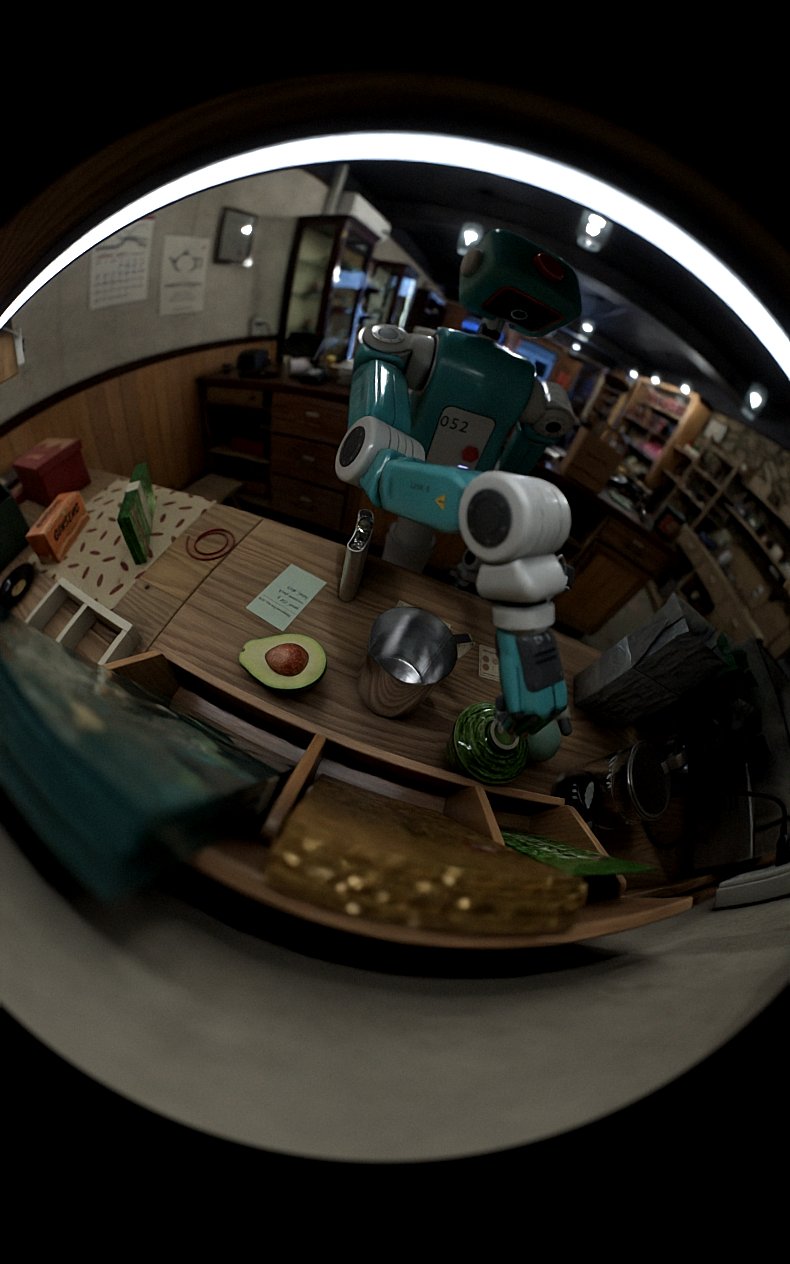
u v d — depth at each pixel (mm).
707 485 2076
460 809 244
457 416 401
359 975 73
